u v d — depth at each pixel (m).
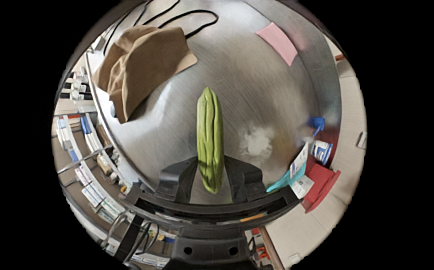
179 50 0.097
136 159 0.146
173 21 0.071
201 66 0.114
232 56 0.109
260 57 0.108
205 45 0.102
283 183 0.189
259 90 0.125
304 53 0.069
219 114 0.104
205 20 0.077
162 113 0.128
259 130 0.142
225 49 0.105
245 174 0.065
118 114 0.101
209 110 0.098
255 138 0.145
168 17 0.063
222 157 0.116
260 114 0.135
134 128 0.130
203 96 0.102
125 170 0.311
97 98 0.095
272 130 0.143
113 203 0.310
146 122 0.130
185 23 0.078
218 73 0.118
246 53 0.107
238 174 0.075
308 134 0.156
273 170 0.169
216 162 0.110
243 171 0.070
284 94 0.127
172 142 0.140
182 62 0.107
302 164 0.175
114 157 0.816
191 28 0.085
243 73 0.118
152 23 0.062
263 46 0.098
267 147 0.151
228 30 0.089
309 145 0.168
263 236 0.244
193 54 0.106
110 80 0.078
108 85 0.083
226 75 0.119
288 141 0.153
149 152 0.143
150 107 0.124
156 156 0.145
